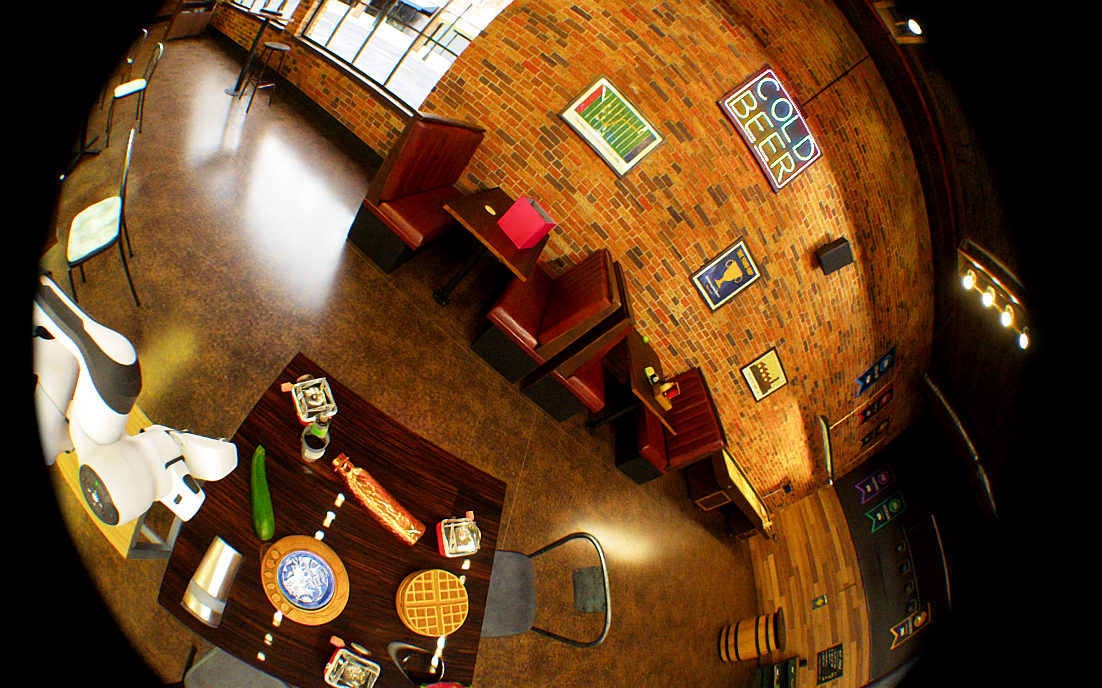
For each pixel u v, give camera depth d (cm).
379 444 70.0
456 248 297.7
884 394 274.8
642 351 294.6
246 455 42.9
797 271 240.7
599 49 175.7
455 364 211.0
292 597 32.5
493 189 250.0
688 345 322.8
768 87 147.5
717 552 353.3
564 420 267.0
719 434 246.4
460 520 68.7
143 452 12.2
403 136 147.7
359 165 251.6
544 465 216.7
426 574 54.7
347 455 62.0
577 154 237.6
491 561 71.3
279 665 19.9
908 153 95.1
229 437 82.3
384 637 40.3
